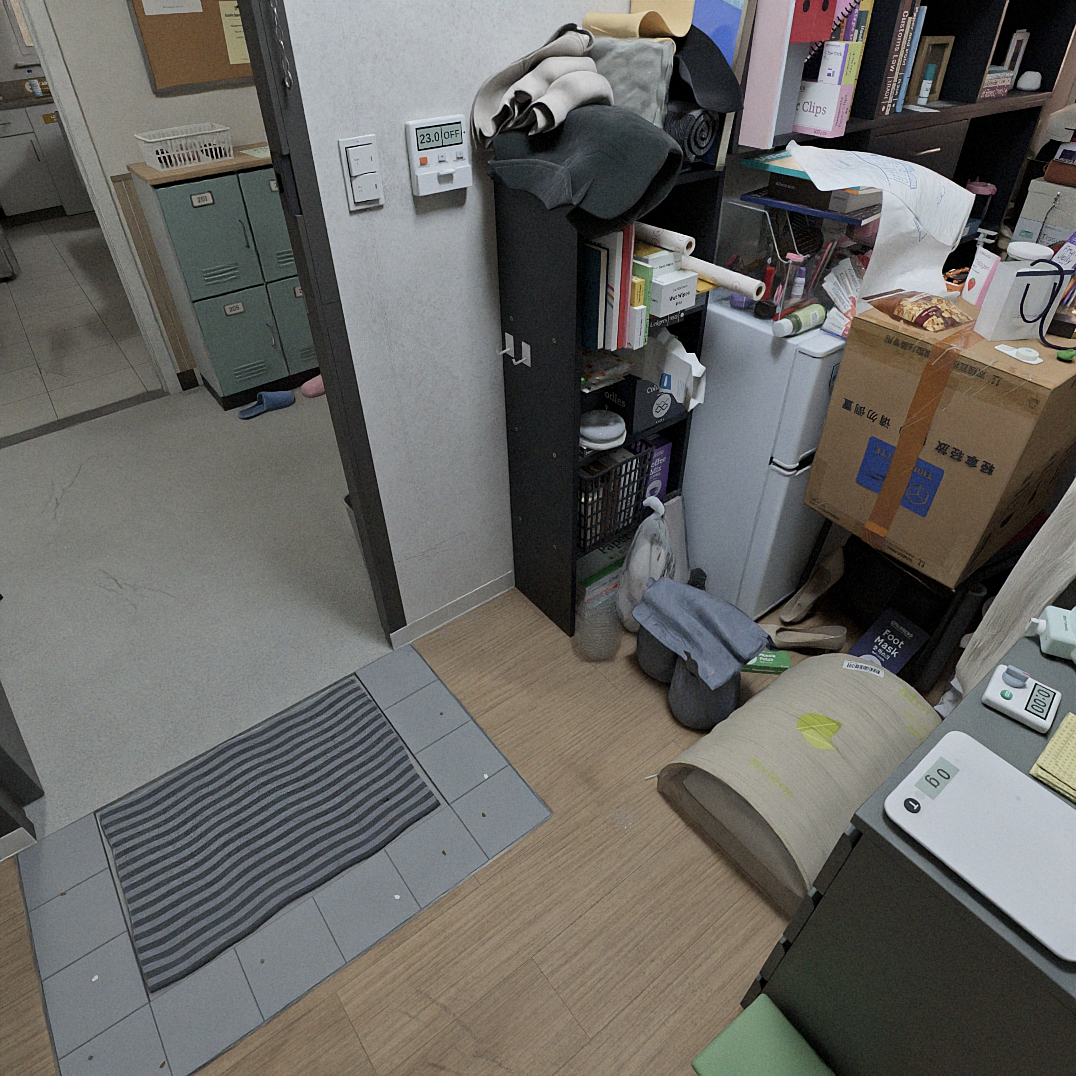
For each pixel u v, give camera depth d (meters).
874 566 1.870
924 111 1.725
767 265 1.544
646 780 1.622
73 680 1.877
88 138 2.481
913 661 1.876
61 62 2.319
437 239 1.385
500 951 1.339
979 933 0.676
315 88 1.107
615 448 1.652
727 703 1.657
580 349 1.409
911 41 1.615
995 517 1.332
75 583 2.183
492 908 1.403
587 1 1.313
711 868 1.457
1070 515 0.930
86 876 1.457
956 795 0.752
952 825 0.725
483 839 1.518
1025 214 2.349
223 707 1.803
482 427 1.723
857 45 1.337
